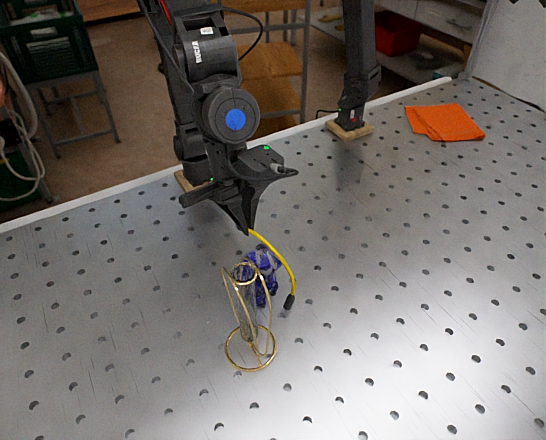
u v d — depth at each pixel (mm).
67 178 2368
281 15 4240
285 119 2665
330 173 905
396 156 945
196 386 571
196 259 735
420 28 2872
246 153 508
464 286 684
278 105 2417
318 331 629
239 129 478
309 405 550
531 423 529
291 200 843
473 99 1126
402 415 539
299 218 805
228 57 505
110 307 666
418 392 560
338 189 872
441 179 884
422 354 599
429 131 1009
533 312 646
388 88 3079
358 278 714
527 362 588
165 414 555
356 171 908
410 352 602
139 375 584
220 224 797
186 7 525
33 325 644
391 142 986
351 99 928
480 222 789
